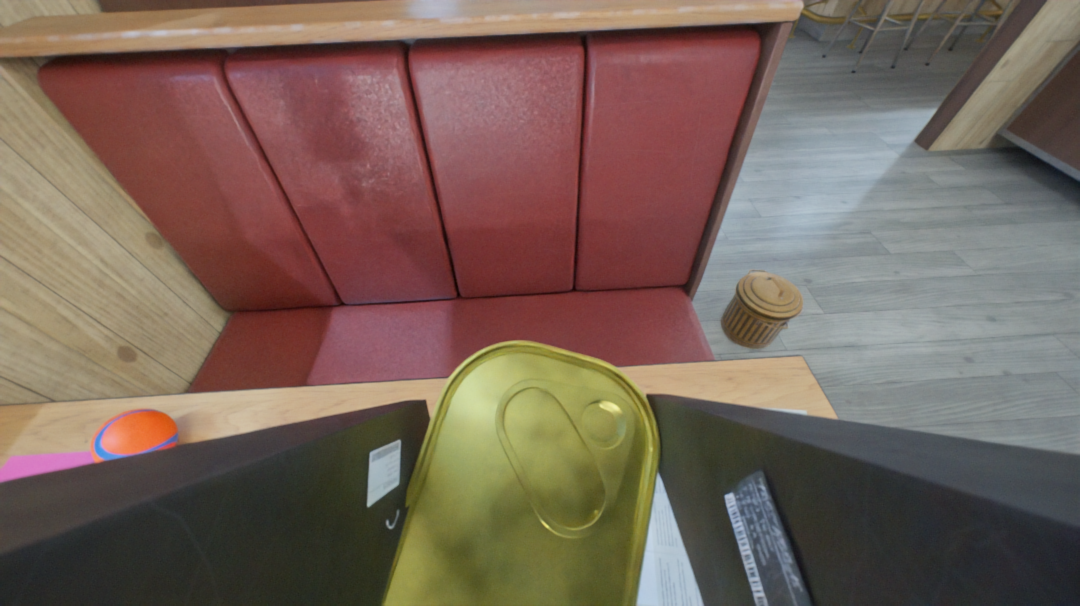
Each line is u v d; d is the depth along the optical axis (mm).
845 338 1402
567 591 88
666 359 837
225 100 618
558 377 103
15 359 571
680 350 851
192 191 717
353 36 552
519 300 955
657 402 98
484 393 101
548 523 91
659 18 557
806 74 2939
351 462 64
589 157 714
